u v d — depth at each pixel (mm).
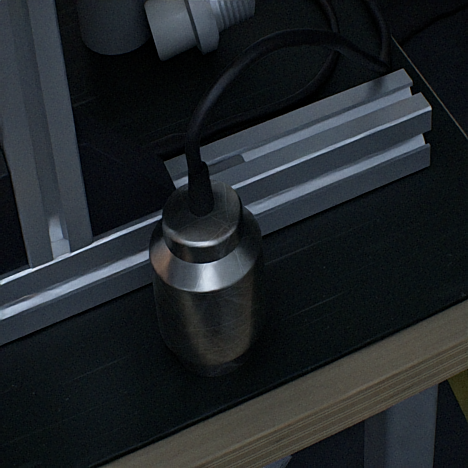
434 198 555
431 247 535
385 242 539
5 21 438
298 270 533
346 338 504
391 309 513
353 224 549
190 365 498
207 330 474
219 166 537
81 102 626
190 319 472
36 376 505
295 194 551
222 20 628
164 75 634
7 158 472
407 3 2006
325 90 614
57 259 506
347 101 557
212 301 466
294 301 521
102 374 503
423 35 1943
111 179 500
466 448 1405
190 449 478
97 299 527
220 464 479
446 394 1461
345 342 503
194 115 446
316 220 552
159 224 486
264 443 483
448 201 553
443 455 1402
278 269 534
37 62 453
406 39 1932
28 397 498
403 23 1969
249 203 534
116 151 502
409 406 554
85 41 656
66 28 671
